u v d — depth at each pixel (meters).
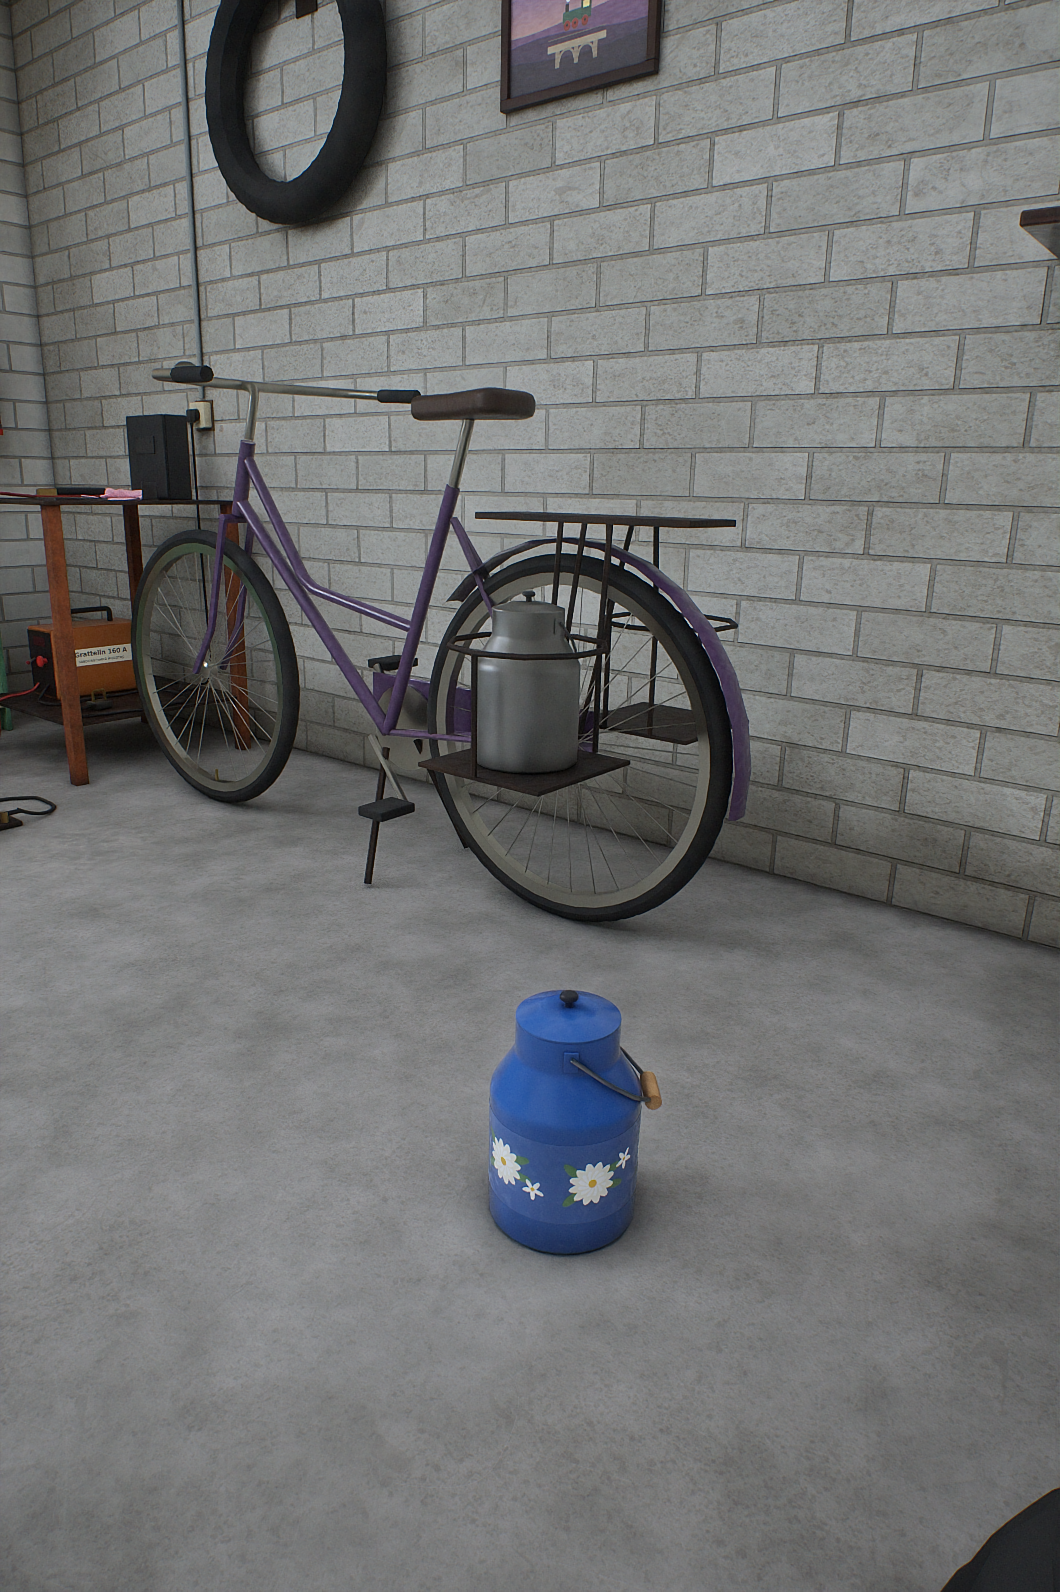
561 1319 1.006
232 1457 0.852
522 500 2.409
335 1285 1.044
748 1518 0.809
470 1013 1.596
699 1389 0.929
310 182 2.472
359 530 2.782
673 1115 1.344
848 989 1.696
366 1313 1.009
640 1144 1.282
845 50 1.750
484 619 1.936
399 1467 0.847
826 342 1.883
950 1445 0.874
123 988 1.650
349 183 2.484
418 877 2.148
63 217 3.364
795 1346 0.978
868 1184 1.213
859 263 1.815
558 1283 1.053
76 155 3.245
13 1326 0.980
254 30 2.592
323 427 2.785
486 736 1.590
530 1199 1.077
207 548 2.420
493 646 1.568
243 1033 1.523
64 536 3.797
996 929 1.918
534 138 2.177
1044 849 1.832
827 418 1.913
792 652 2.060
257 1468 0.843
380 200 2.485
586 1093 1.053
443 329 2.448
